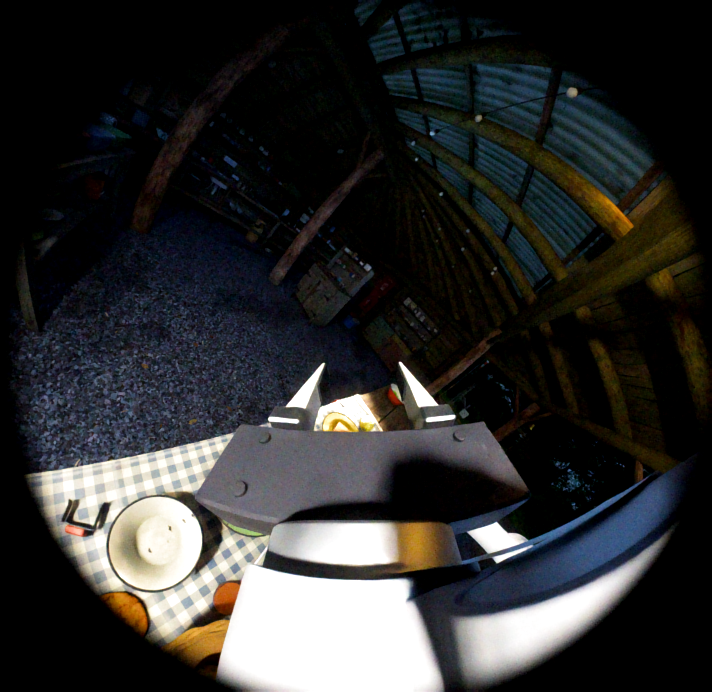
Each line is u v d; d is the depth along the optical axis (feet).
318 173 10.259
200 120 2.300
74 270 1.346
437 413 0.281
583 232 2.241
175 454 0.793
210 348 3.939
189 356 3.287
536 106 1.177
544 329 5.061
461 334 12.632
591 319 2.816
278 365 5.825
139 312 2.628
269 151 7.599
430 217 8.542
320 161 8.573
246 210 10.415
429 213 8.411
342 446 0.225
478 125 2.299
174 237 4.895
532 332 6.982
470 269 8.520
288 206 12.173
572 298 1.945
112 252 2.349
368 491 0.167
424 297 14.038
